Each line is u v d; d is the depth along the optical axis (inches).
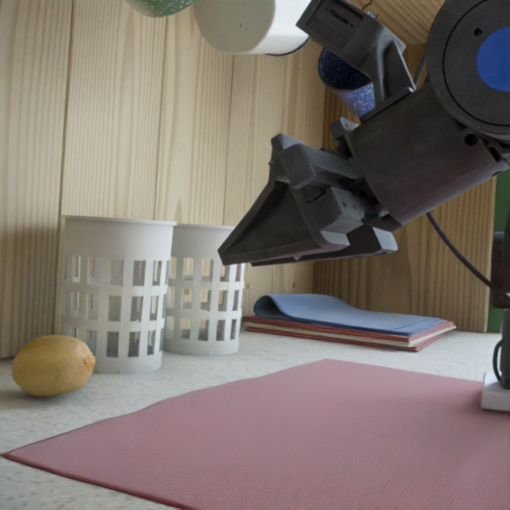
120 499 11.81
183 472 13.30
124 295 21.84
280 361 26.01
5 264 22.77
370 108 32.76
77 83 25.08
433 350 30.92
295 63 39.71
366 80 34.57
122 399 18.77
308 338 32.23
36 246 23.89
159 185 29.61
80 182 25.55
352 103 32.57
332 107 43.18
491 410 19.91
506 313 20.71
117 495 11.98
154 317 24.56
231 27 22.88
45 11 23.54
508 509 12.28
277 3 21.99
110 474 12.89
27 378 17.68
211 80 32.50
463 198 38.87
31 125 23.36
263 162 37.21
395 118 12.80
